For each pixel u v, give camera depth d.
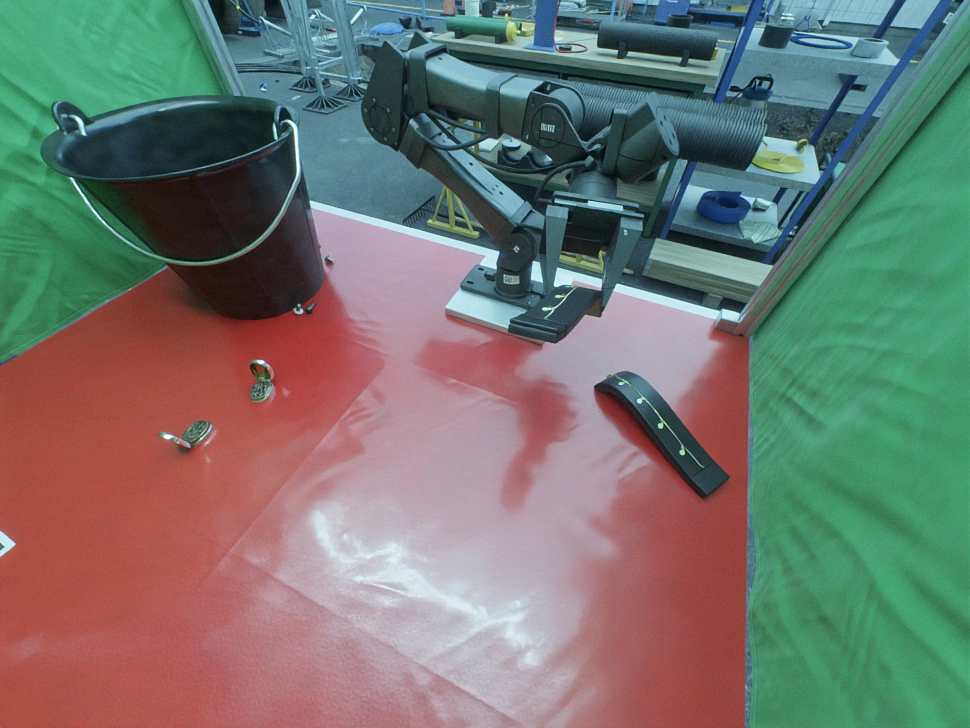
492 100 0.448
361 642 0.371
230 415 0.533
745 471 0.494
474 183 0.545
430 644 0.371
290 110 0.570
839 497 0.335
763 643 0.358
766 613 0.365
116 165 0.554
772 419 0.494
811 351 0.453
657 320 0.677
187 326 0.644
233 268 0.560
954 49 0.352
